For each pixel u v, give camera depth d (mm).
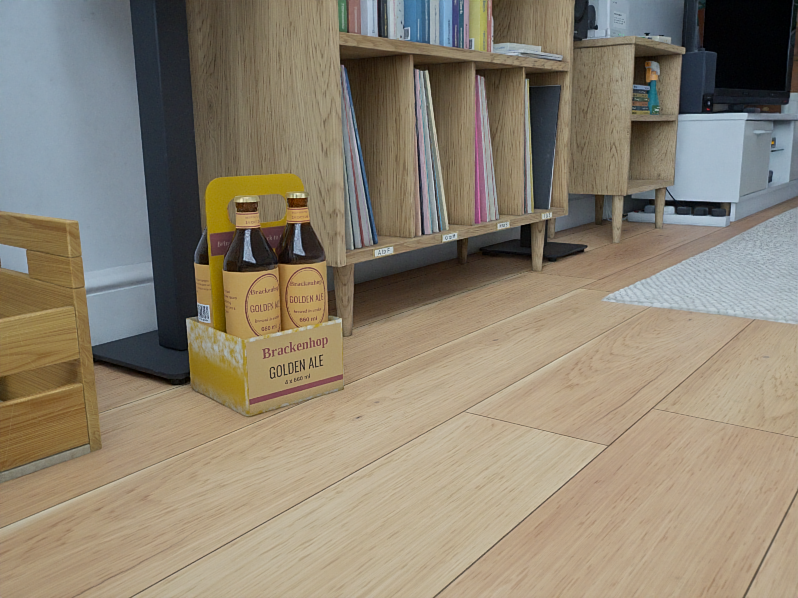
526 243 2236
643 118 2420
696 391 1070
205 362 1066
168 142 1167
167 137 1165
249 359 986
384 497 777
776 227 2660
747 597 603
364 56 1422
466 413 1001
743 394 1055
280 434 942
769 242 2338
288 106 1281
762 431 927
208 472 840
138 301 1365
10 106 1165
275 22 1264
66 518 745
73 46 1233
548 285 1800
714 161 2892
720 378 1123
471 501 765
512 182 1795
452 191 1642
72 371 892
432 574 641
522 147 1768
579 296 1678
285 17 1249
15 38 1159
